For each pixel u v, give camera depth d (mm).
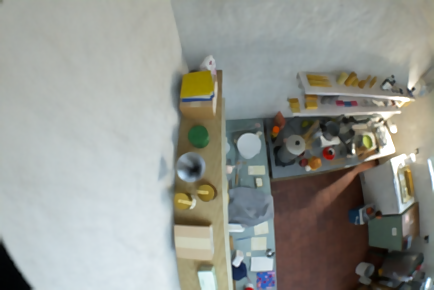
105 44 234
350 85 1023
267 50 887
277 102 1408
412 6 337
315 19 674
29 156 60
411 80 1024
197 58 908
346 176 2157
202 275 384
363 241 1513
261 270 896
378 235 1299
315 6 603
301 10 636
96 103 230
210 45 832
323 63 973
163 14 513
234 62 965
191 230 479
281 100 1382
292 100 1252
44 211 60
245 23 718
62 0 74
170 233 494
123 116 332
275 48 873
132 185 336
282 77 1110
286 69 1036
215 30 745
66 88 144
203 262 464
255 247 1021
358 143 1515
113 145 284
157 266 314
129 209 295
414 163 1287
